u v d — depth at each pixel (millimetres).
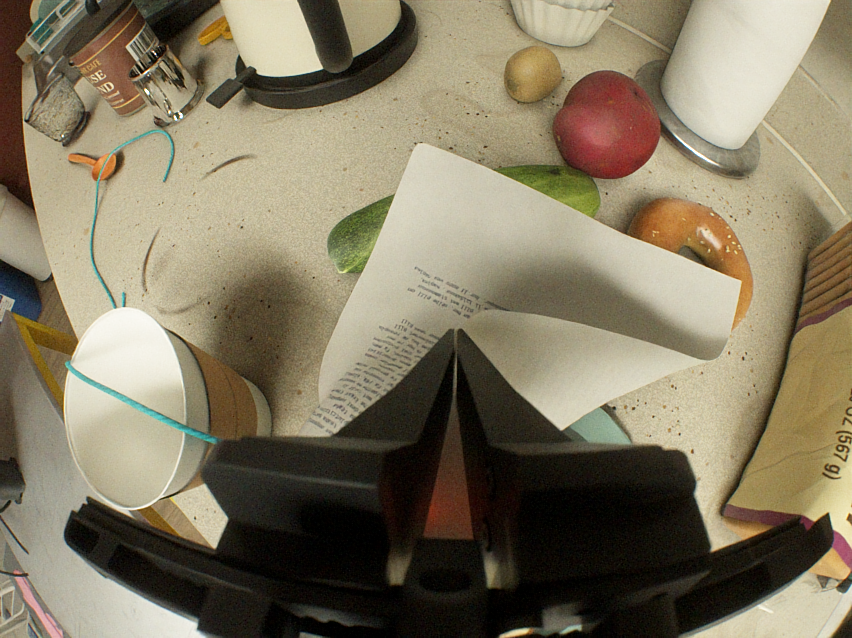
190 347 167
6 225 1040
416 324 241
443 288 240
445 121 287
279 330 253
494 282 234
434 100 295
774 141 259
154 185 307
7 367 360
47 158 376
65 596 254
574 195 211
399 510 63
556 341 135
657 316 198
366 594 51
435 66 308
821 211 232
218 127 316
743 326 218
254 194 286
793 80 190
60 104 299
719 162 244
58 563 270
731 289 177
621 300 212
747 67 161
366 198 273
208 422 150
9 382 352
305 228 272
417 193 209
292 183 285
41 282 1469
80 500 295
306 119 303
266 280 264
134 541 57
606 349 135
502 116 284
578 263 223
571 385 147
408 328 241
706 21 164
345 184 279
